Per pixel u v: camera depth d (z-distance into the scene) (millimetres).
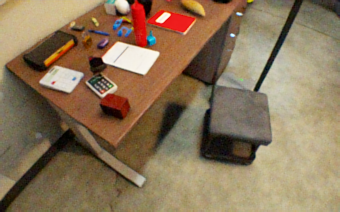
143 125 1449
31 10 763
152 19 943
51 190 1136
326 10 2880
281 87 1718
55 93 655
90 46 825
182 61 768
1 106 819
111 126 577
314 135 1409
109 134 560
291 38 2239
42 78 702
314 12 2774
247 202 1122
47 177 1185
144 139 1377
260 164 1271
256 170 1246
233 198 1137
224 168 1254
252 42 2146
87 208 1084
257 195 1146
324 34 2360
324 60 2000
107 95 586
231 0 1139
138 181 1157
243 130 976
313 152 1321
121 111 561
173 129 1431
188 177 1216
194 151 1326
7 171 973
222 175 1226
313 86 1738
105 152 1268
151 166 1256
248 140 972
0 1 598
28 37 808
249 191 1162
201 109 1549
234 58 1957
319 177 1204
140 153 1311
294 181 1194
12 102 866
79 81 689
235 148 1246
